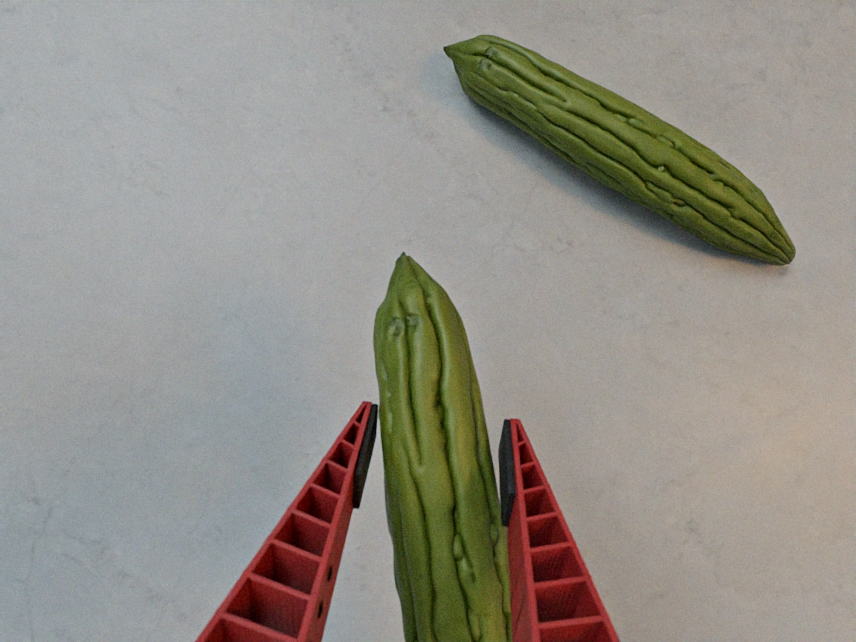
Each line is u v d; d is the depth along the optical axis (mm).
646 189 260
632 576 265
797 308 282
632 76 297
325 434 272
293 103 293
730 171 256
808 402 277
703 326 281
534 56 263
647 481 271
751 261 285
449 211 287
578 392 276
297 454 271
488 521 167
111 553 264
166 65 295
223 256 283
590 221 287
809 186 291
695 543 268
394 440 169
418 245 284
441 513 163
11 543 264
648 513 269
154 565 264
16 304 279
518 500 150
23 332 277
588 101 255
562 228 286
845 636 263
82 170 288
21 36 297
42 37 297
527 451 170
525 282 283
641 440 273
